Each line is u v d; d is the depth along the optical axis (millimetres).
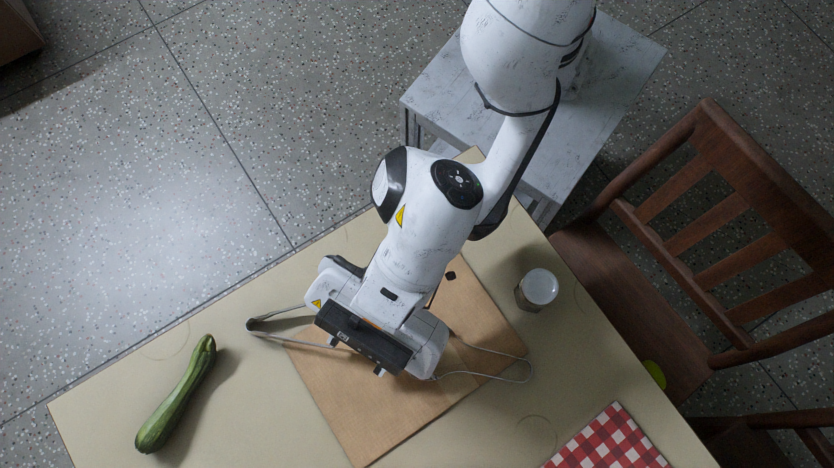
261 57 1884
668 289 1679
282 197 1739
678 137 930
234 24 1919
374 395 845
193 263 1672
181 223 1707
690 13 1972
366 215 933
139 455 818
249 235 1701
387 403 842
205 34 1905
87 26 1904
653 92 1876
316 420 837
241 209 1725
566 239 1255
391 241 699
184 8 1934
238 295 890
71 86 1836
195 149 1780
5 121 1794
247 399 844
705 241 1726
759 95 1881
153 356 859
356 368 856
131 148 1776
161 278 1656
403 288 701
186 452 820
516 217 938
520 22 561
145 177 1749
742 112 1861
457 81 1213
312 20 1931
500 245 923
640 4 1979
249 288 893
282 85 1854
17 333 1602
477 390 855
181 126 1803
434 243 662
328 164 1775
